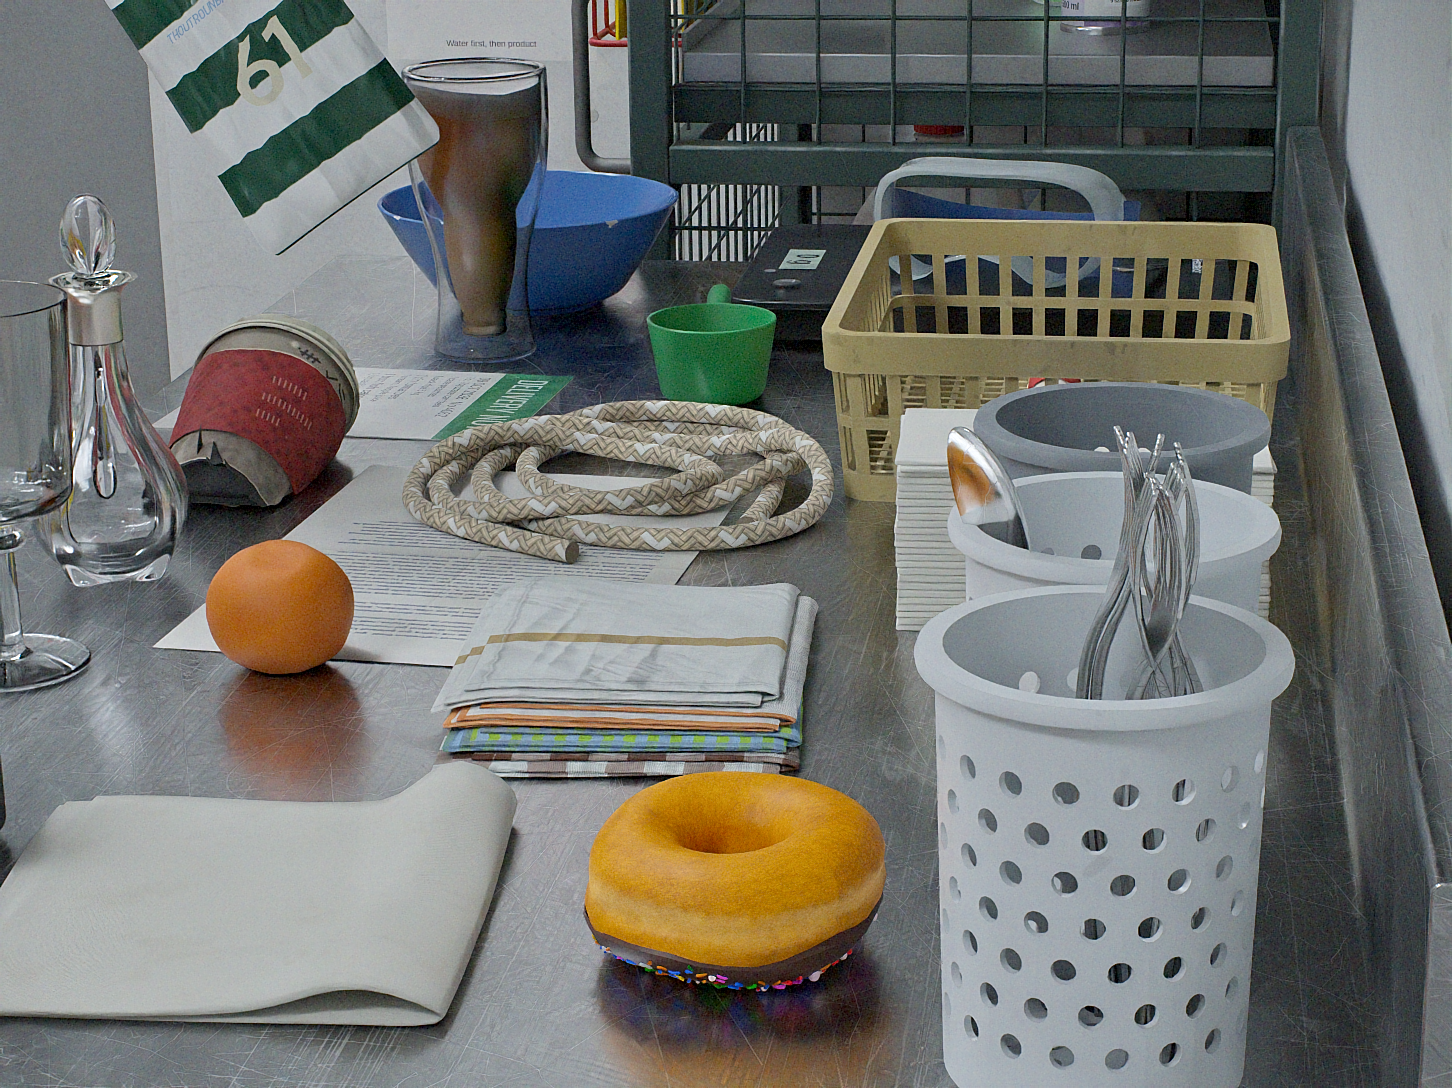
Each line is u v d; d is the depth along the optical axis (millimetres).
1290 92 1999
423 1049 938
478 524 1443
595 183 2023
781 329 1826
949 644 900
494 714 1191
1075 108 2050
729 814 1014
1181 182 2029
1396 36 1588
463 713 1196
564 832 1104
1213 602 916
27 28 3135
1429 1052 825
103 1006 963
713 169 2076
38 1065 932
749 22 2230
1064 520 1053
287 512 1505
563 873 1068
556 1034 947
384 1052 937
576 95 2113
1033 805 851
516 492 1531
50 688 1262
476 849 1059
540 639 1260
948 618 906
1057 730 840
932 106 2065
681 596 1314
